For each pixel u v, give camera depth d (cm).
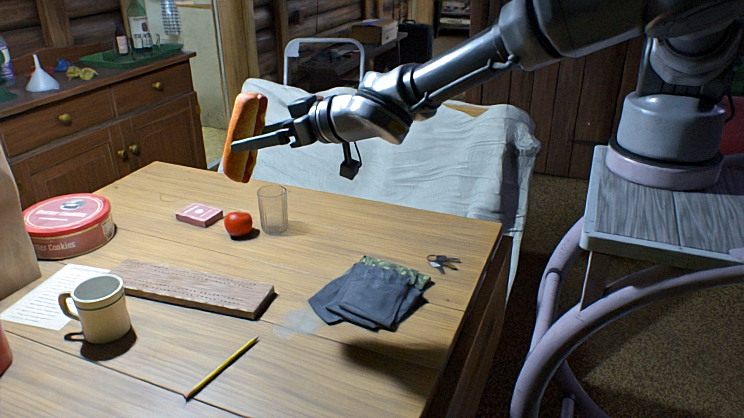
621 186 92.5
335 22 489.9
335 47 502.3
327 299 106.0
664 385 187.5
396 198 184.0
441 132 174.8
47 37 238.9
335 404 84.2
